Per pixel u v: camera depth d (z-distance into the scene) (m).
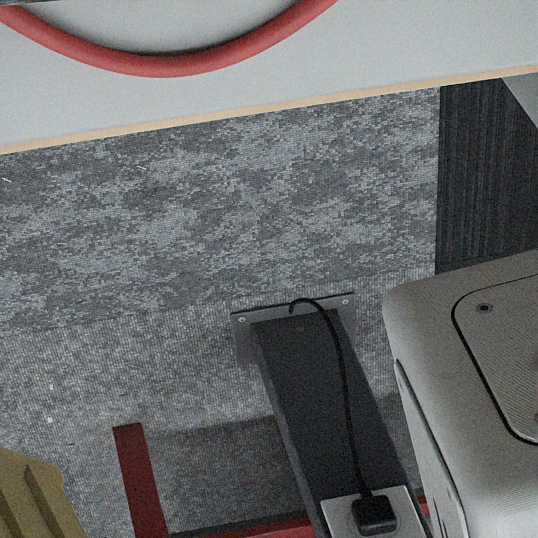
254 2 0.186
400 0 0.190
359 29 0.193
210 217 1.366
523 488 0.265
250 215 1.375
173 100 0.196
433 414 0.288
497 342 0.294
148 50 0.188
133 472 1.539
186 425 1.624
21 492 0.101
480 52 0.201
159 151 1.285
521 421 0.276
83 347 1.478
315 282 1.473
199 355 1.528
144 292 1.431
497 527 0.268
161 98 0.195
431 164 1.371
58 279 1.390
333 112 1.291
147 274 1.411
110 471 1.666
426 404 0.292
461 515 0.286
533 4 0.195
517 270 0.311
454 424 0.281
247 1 0.185
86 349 1.482
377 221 1.419
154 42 0.188
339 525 1.257
